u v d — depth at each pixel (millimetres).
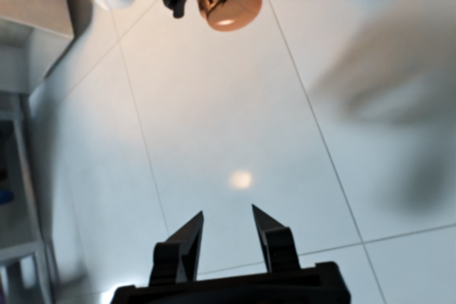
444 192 269
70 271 694
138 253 538
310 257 346
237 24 254
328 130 331
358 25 310
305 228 349
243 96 397
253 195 391
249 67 391
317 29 336
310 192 345
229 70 410
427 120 276
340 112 323
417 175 281
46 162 759
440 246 271
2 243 973
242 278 186
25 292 863
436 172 272
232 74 407
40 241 734
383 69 297
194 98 449
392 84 292
